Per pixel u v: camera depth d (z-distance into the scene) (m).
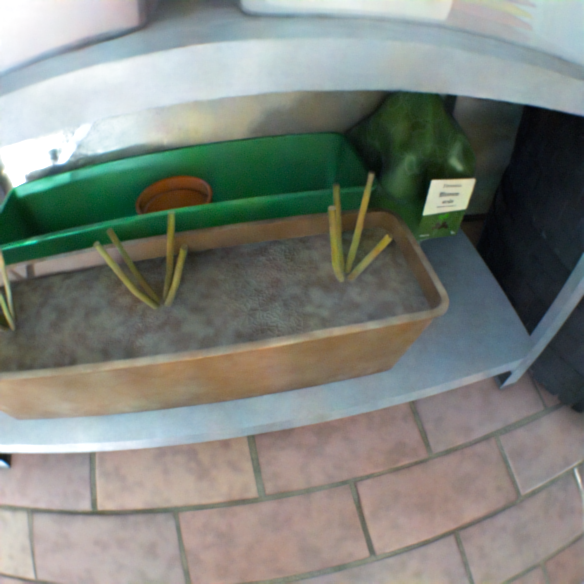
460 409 0.589
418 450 0.546
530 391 0.603
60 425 0.453
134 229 0.516
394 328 0.413
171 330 0.406
